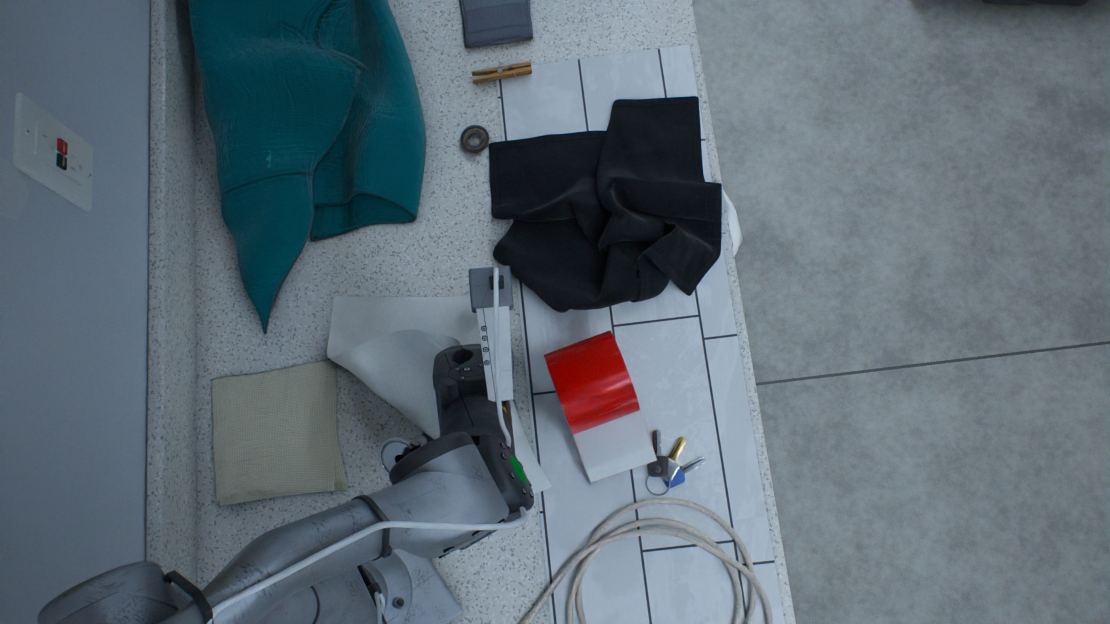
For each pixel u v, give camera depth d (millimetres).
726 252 1051
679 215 1042
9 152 792
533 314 1044
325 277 1075
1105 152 1987
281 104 1067
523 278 1038
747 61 2098
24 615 737
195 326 1066
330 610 802
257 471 1015
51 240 837
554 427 1010
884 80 2064
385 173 1056
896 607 1781
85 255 890
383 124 1057
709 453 992
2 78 795
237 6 1087
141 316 984
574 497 989
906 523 1819
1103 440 1835
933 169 2003
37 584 758
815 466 1859
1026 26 2074
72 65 910
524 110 1110
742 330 1026
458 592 975
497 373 753
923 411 1872
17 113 806
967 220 1968
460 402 822
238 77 1055
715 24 2127
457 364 878
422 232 1082
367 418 1029
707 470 987
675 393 1011
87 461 851
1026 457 1836
